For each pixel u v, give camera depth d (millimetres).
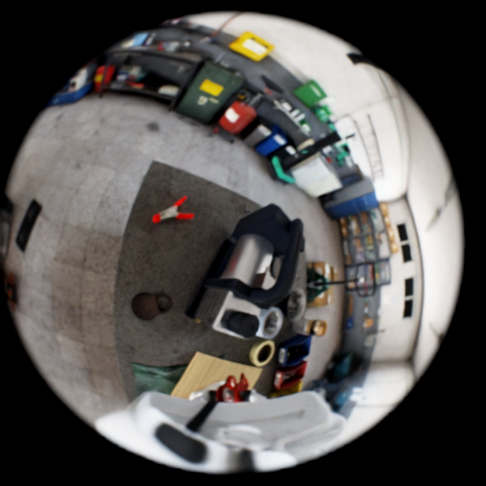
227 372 317
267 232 326
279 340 483
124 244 270
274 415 60
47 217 467
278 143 1986
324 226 3474
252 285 277
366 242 3622
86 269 685
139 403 55
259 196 1952
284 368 439
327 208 3610
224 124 1592
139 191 309
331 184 2582
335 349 3117
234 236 397
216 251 408
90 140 718
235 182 1735
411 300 1798
